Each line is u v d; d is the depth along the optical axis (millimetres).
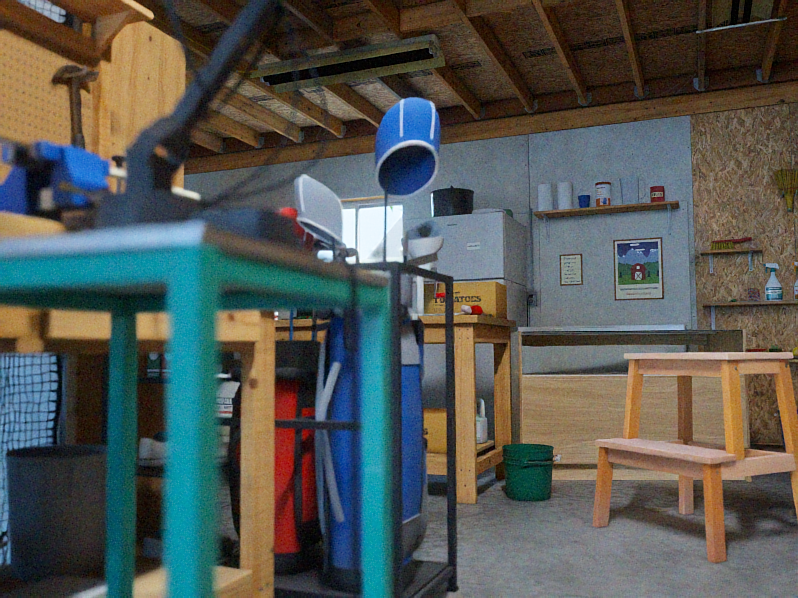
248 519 1692
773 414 5172
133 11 1987
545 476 3416
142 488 2373
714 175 5410
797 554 2487
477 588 2160
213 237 643
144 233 643
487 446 3888
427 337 3477
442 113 6205
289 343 2099
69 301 1070
